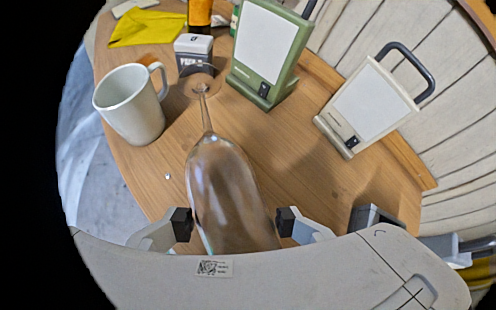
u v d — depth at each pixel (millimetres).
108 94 103
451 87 221
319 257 53
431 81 148
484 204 261
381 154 379
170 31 280
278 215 101
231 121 242
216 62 292
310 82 394
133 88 139
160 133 176
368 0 218
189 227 77
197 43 186
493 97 154
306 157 271
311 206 231
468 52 154
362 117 244
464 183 295
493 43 91
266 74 226
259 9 151
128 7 239
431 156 338
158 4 323
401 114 194
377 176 331
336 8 260
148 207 135
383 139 395
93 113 639
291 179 239
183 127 201
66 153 367
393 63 278
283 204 214
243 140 236
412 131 341
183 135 196
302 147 278
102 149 628
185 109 215
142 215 645
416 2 165
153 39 244
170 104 206
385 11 215
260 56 206
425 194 414
